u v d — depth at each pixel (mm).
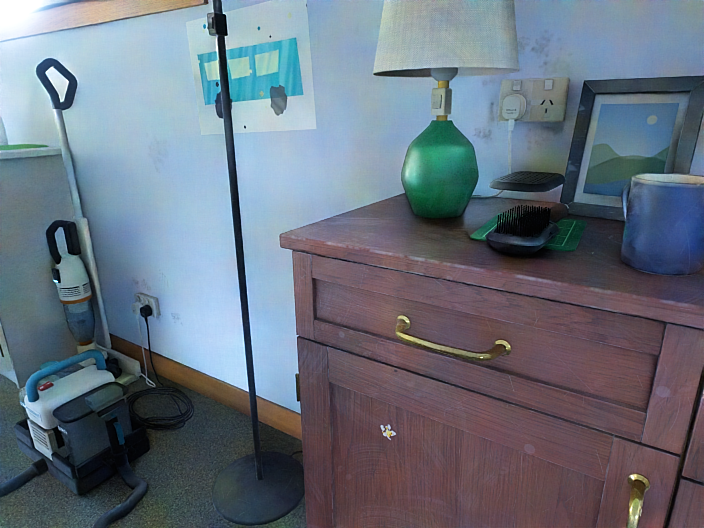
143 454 1403
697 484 468
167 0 1272
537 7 817
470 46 616
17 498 1262
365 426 709
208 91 1299
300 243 654
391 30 657
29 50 1746
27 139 1936
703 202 459
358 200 1127
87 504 1240
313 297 688
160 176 1520
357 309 656
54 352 1842
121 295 1859
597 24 777
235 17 1180
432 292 574
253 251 1376
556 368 523
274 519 1178
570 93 825
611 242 611
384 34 674
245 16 1162
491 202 874
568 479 551
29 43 1733
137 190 1610
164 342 1778
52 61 1506
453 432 623
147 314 1709
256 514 1184
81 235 1671
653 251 488
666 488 485
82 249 1694
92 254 1688
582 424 520
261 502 1212
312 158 1169
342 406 724
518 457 579
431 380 610
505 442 575
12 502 1250
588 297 465
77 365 1810
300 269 684
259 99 1209
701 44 713
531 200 888
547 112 831
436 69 708
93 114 1632
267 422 1541
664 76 747
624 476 505
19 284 1699
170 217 1550
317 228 699
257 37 1159
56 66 1520
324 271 660
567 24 800
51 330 1819
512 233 567
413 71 816
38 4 1565
